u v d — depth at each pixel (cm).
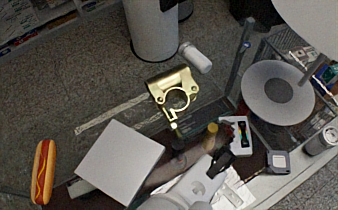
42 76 179.5
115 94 170.3
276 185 50.2
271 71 60.6
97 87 173.4
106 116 162.8
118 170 50.0
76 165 147.8
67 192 96.4
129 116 162.4
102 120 161.5
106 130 54.1
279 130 139.6
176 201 28.7
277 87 58.4
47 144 51.7
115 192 47.9
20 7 168.3
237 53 87.2
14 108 167.3
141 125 159.3
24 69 183.4
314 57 101.8
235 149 51.3
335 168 142.2
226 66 179.1
